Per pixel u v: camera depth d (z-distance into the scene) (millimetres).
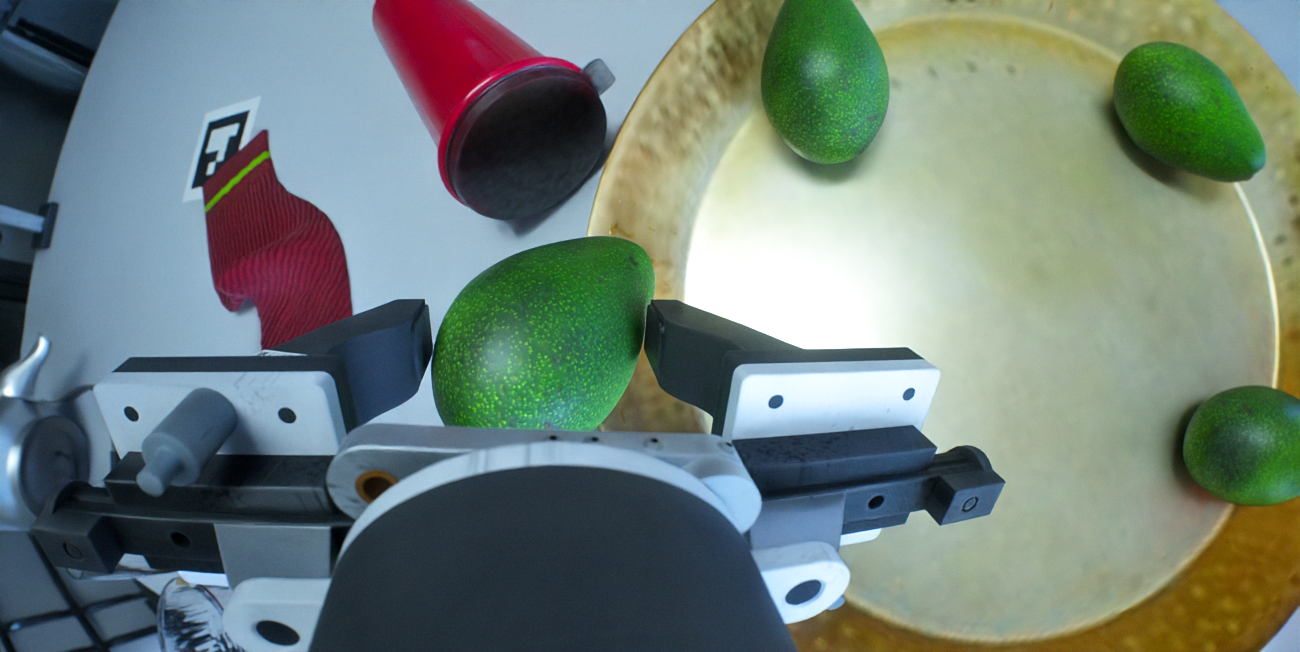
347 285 291
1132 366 203
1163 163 195
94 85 440
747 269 246
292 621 52
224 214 325
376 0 252
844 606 217
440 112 207
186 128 360
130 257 361
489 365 124
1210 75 156
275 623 52
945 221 229
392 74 307
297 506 66
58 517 52
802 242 242
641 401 221
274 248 281
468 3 239
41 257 426
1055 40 224
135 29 428
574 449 53
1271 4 191
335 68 321
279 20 347
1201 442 166
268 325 302
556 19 284
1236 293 192
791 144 221
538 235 270
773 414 88
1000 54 230
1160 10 185
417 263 285
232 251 318
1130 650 175
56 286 403
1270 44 192
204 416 59
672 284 246
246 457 68
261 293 299
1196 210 201
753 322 243
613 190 218
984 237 224
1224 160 166
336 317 289
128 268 360
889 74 241
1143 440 199
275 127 328
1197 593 173
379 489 59
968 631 207
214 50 366
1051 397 211
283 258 284
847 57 189
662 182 235
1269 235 185
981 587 209
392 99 304
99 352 362
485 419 125
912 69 239
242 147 335
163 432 52
